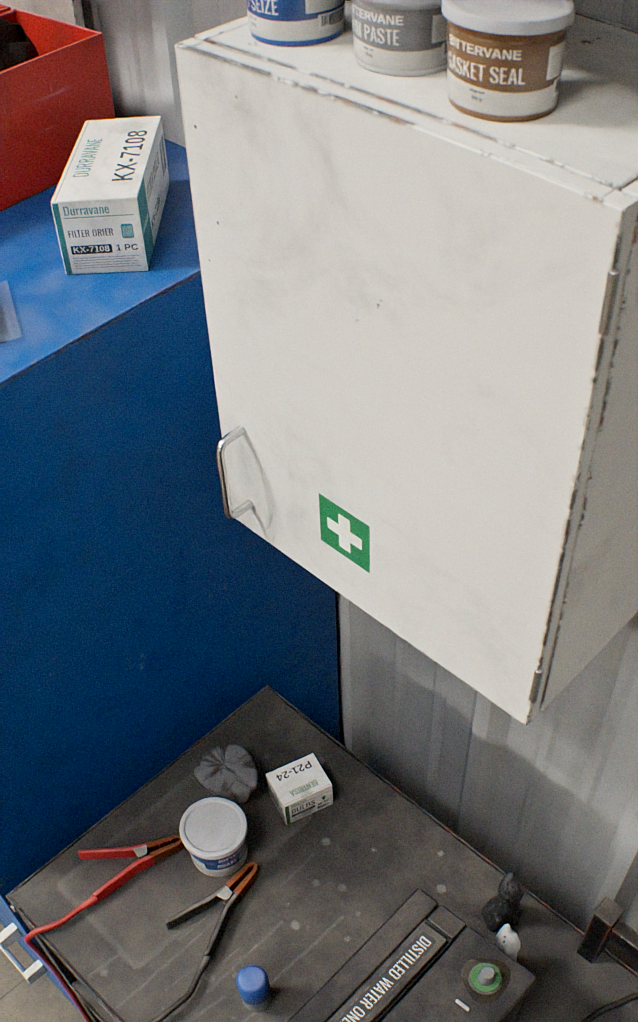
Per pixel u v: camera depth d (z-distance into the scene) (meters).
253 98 0.802
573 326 0.702
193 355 1.228
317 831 1.470
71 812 1.529
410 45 0.741
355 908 1.387
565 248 0.669
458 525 0.927
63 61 1.231
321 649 1.849
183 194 1.287
